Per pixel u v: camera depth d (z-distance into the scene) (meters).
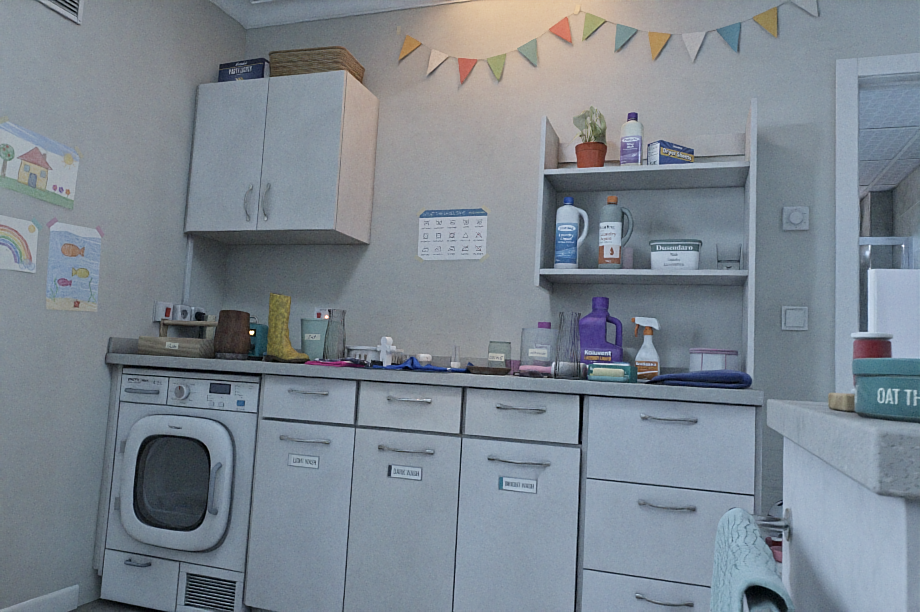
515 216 2.795
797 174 2.472
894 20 2.424
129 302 2.678
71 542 2.450
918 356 0.732
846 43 2.467
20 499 2.260
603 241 2.430
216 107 2.935
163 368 2.750
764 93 2.538
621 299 2.624
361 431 2.227
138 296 2.721
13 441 2.233
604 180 2.538
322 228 2.705
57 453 2.388
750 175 2.245
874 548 0.465
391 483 2.175
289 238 2.951
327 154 2.734
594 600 1.942
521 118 2.832
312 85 2.791
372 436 2.213
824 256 2.416
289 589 2.249
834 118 2.453
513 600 2.014
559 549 1.988
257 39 3.306
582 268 2.685
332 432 2.260
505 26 2.899
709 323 2.514
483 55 2.917
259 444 2.343
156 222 2.803
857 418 0.496
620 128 2.696
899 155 4.227
